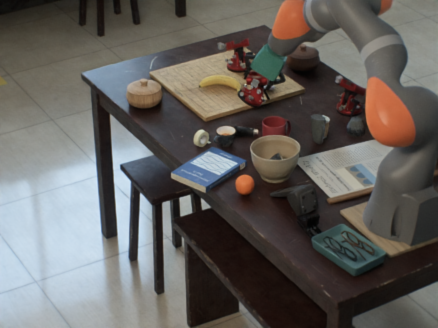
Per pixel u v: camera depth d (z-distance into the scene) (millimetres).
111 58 6276
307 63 4400
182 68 4431
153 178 4349
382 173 3407
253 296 3716
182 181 3741
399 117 3254
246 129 3992
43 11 6858
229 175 3768
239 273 3825
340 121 4096
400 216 3409
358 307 3310
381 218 3434
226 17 6742
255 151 3777
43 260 4649
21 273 4572
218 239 3998
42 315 4338
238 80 4339
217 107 4154
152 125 4080
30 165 5301
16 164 5309
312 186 3564
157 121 4105
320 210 3599
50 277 4549
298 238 3468
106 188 4663
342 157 3865
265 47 3940
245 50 4567
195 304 4227
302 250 3414
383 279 3284
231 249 3945
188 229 4052
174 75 4380
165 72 4403
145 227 4855
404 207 3390
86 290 4476
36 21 6731
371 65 3369
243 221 3568
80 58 6282
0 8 6805
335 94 4275
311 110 4168
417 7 6870
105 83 4368
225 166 3788
